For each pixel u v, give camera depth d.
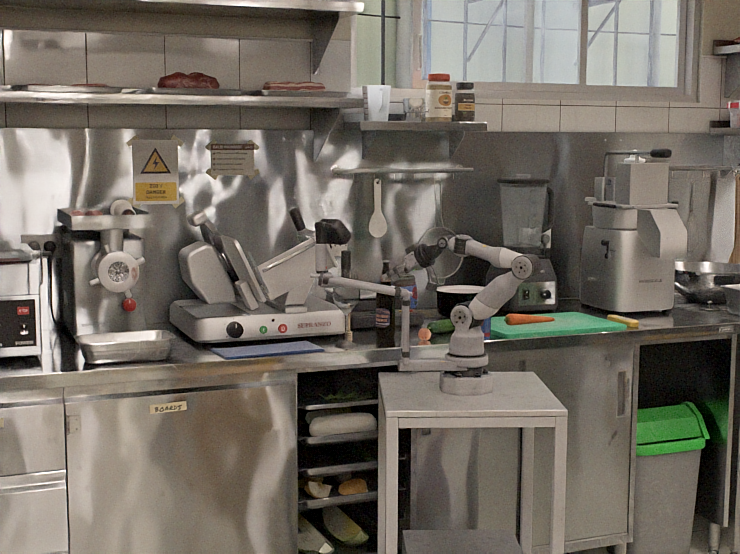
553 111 4.075
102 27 3.429
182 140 3.554
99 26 3.425
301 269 3.213
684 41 4.337
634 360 3.534
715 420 3.773
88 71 3.427
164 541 3.008
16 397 2.834
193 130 3.564
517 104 4.014
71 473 2.889
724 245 4.438
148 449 2.960
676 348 3.956
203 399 3.002
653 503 3.718
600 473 3.539
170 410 2.969
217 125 3.602
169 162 3.545
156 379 2.916
